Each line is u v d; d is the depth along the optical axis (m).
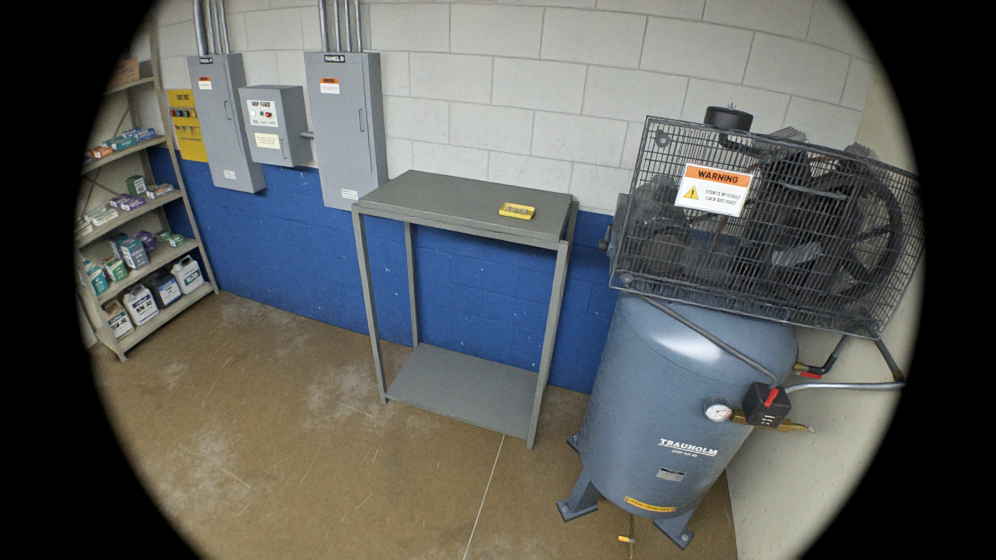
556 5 1.400
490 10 1.473
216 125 2.015
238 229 2.532
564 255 1.363
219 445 1.789
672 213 0.966
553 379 2.326
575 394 2.299
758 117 1.374
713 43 1.306
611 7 1.351
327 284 2.511
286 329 2.619
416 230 2.090
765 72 1.294
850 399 1.081
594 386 1.507
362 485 1.717
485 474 1.821
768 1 1.181
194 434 1.816
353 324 2.627
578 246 1.856
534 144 1.683
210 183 2.407
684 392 1.050
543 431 2.059
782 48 1.238
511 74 1.571
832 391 1.193
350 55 1.616
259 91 1.764
